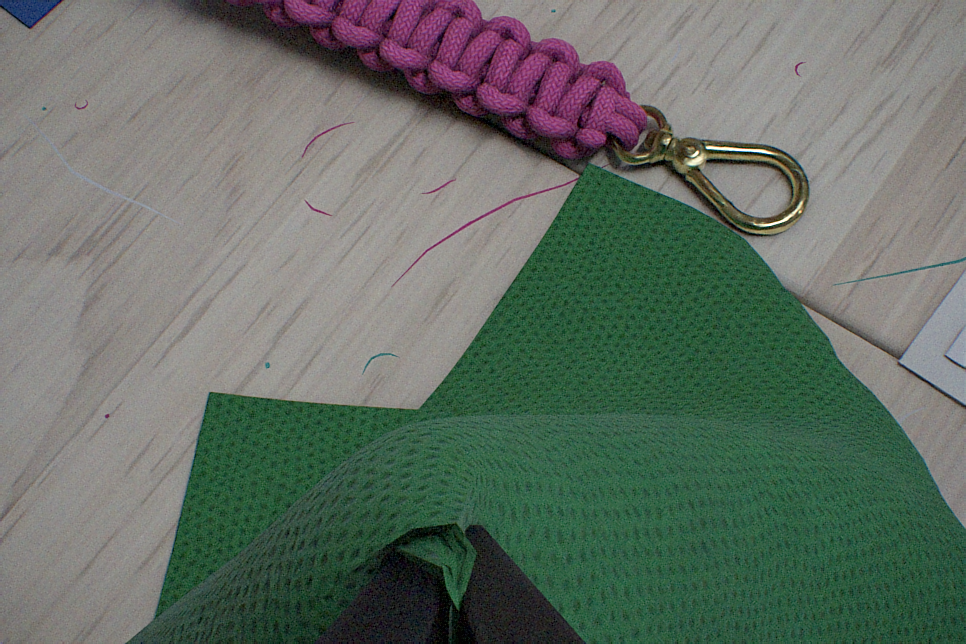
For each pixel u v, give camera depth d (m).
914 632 0.187
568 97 0.271
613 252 0.263
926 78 0.279
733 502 0.165
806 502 0.177
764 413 0.231
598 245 0.264
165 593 0.243
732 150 0.271
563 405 0.243
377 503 0.121
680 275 0.258
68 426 0.258
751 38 0.285
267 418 0.255
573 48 0.277
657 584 0.148
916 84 0.279
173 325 0.265
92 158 0.281
